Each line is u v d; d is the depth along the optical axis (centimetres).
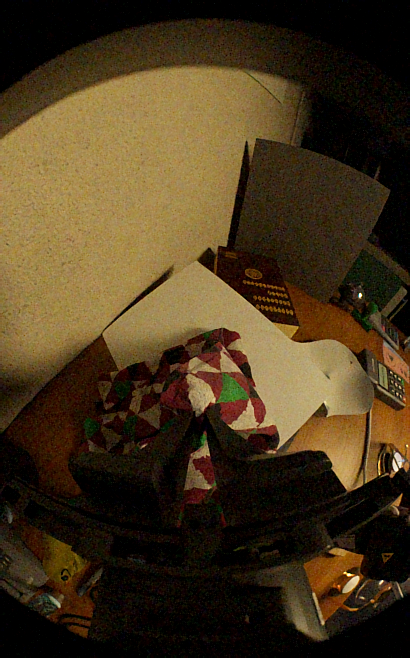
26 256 11.6
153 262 29.6
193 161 20.3
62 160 8.0
